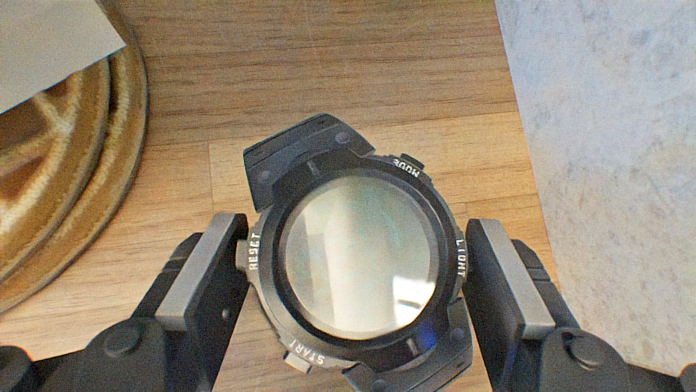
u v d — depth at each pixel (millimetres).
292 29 186
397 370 91
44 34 118
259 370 156
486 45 197
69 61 129
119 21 160
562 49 157
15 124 129
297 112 178
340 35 188
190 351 76
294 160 98
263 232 91
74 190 135
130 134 153
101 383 59
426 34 194
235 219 99
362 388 89
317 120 108
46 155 126
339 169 95
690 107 111
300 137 103
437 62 192
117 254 158
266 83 179
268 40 184
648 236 129
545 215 180
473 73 193
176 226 163
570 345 65
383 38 191
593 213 151
